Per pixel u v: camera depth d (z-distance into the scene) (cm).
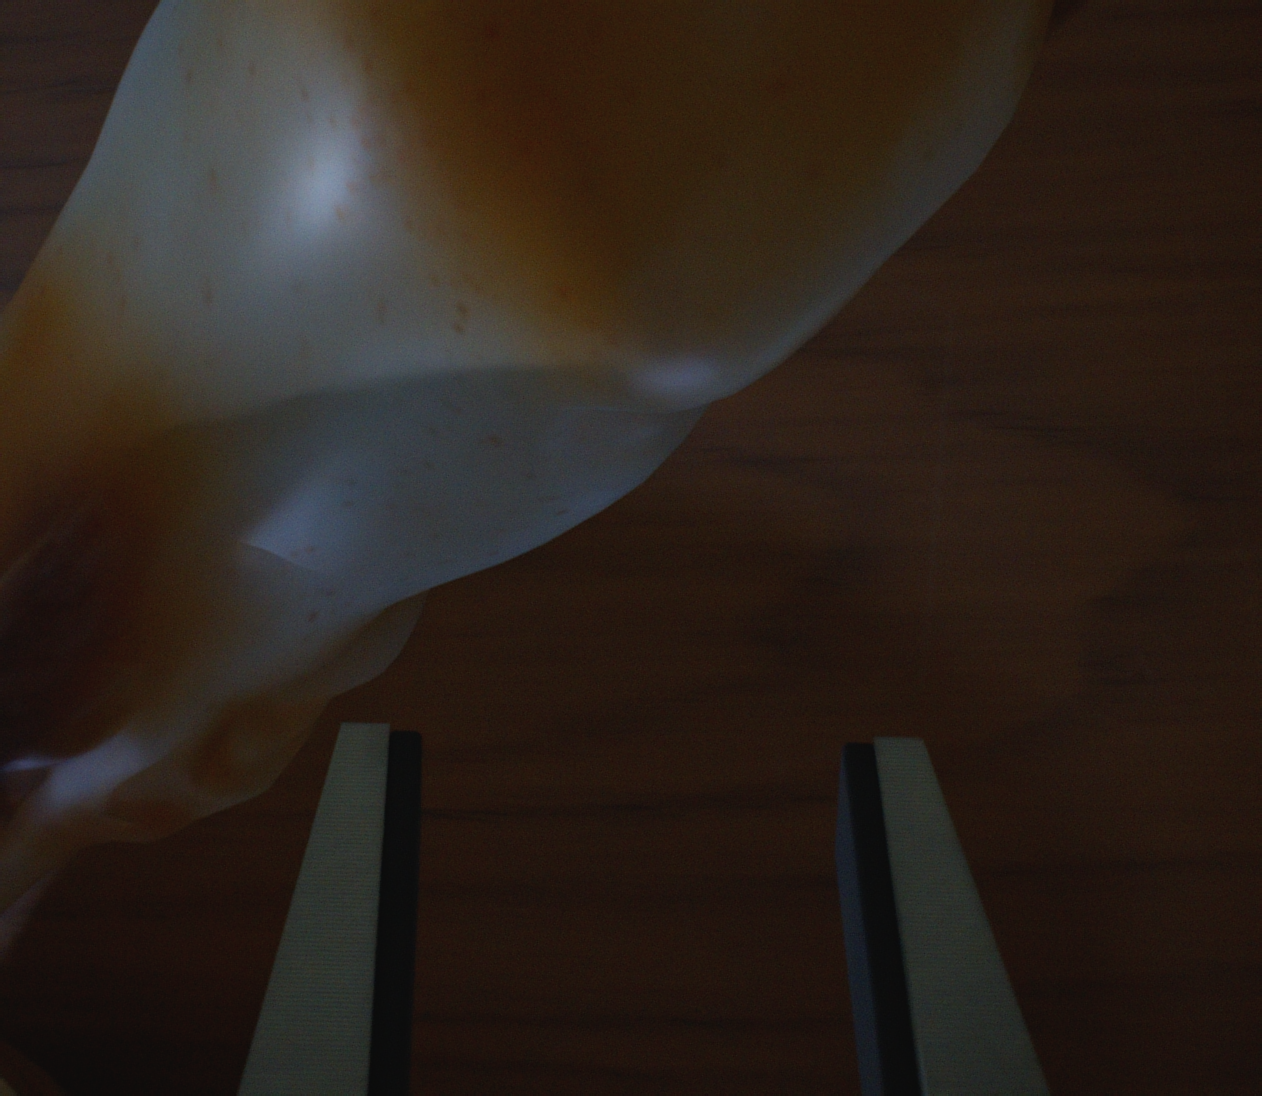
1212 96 34.4
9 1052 43.6
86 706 26.6
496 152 23.3
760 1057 40.7
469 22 23.1
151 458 26.2
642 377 23.9
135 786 27.6
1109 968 38.1
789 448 38.0
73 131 41.3
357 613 27.7
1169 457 35.9
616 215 23.2
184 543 26.3
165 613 26.6
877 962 19.6
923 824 20.6
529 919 41.7
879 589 38.0
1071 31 34.9
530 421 24.9
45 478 26.6
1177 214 35.0
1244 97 34.3
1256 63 34.1
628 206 23.1
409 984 19.4
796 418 37.8
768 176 23.1
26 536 26.6
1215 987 37.5
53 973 45.8
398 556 26.9
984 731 37.9
